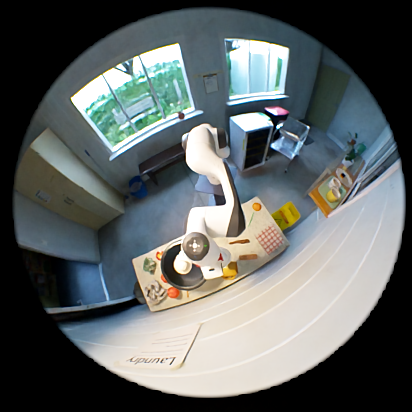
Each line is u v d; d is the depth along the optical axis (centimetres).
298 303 17.6
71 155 105.2
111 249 182.9
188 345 18.2
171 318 46.4
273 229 77.8
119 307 132.6
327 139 231.4
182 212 196.0
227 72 127.2
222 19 46.5
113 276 159.4
